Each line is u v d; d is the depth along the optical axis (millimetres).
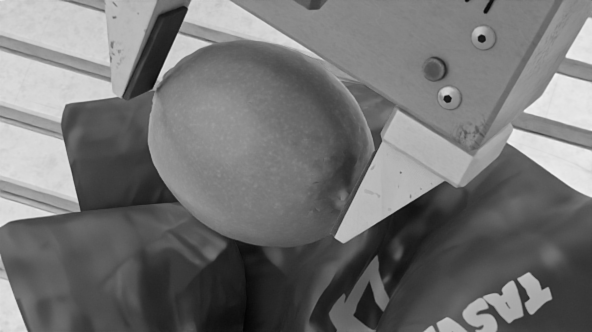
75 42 757
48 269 564
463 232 588
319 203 449
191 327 595
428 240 605
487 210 594
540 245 565
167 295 588
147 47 452
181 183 456
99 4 779
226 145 443
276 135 439
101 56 752
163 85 462
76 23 763
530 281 558
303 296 585
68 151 592
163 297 586
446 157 413
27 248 566
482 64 387
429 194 622
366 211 435
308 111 443
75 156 592
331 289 576
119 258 576
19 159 719
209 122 445
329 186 447
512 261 562
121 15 449
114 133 597
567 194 592
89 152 593
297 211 448
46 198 715
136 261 580
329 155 443
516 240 572
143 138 600
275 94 443
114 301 567
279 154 440
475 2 383
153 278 583
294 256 620
